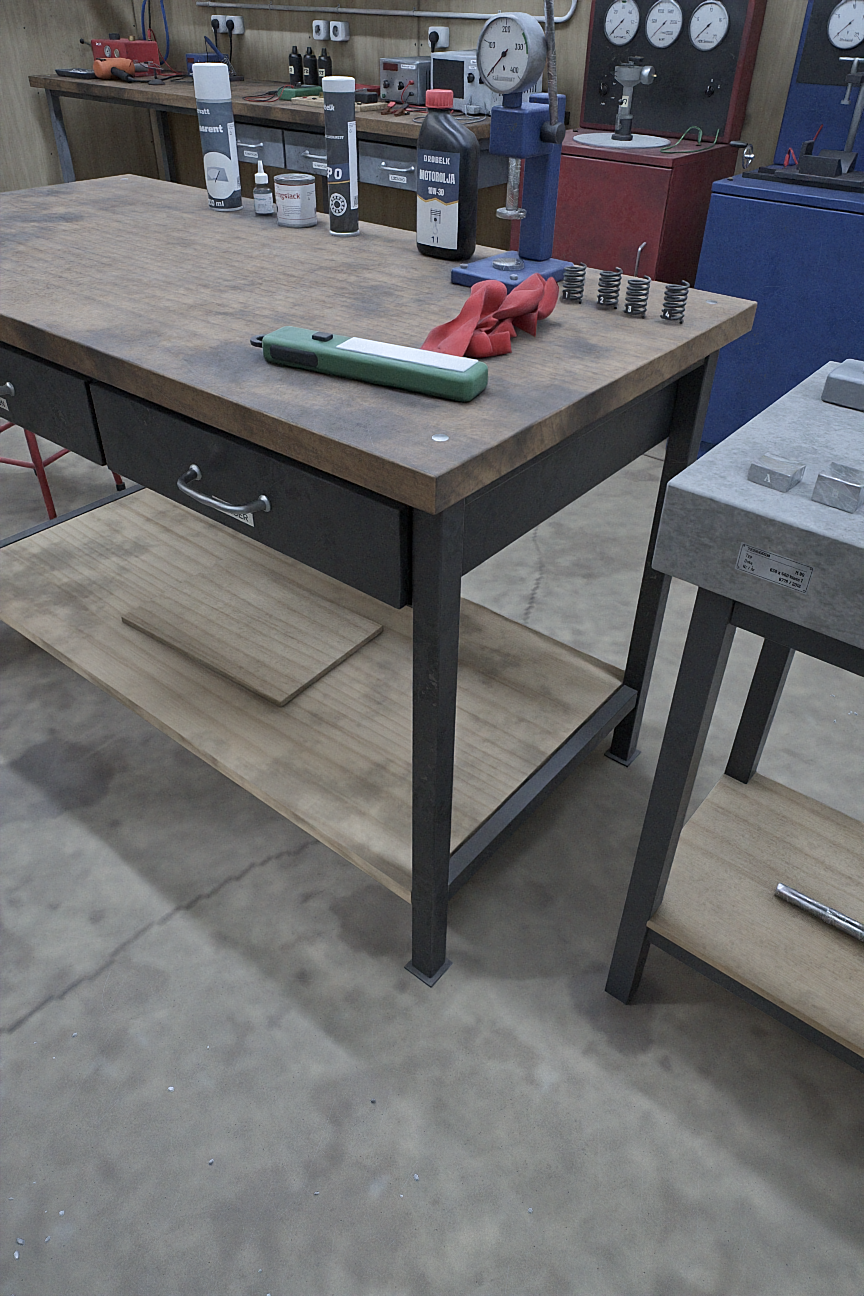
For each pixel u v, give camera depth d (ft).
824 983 3.812
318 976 4.574
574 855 5.242
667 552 2.916
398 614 6.124
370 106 10.149
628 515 8.640
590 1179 3.818
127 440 3.894
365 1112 4.027
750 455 2.963
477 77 9.773
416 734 3.616
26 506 8.560
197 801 5.531
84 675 5.638
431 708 3.470
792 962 3.891
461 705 5.363
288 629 5.875
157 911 4.874
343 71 12.218
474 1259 3.571
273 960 4.643
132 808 5.474
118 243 4.887
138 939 4.730
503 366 3.422
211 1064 4.192
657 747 6.003
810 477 2.837
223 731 5.138
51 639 5.820
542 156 4.171
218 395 3.139
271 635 5.818
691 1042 4.324
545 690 5.492
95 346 3.519
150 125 15.063
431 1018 4.399
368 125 9.652
